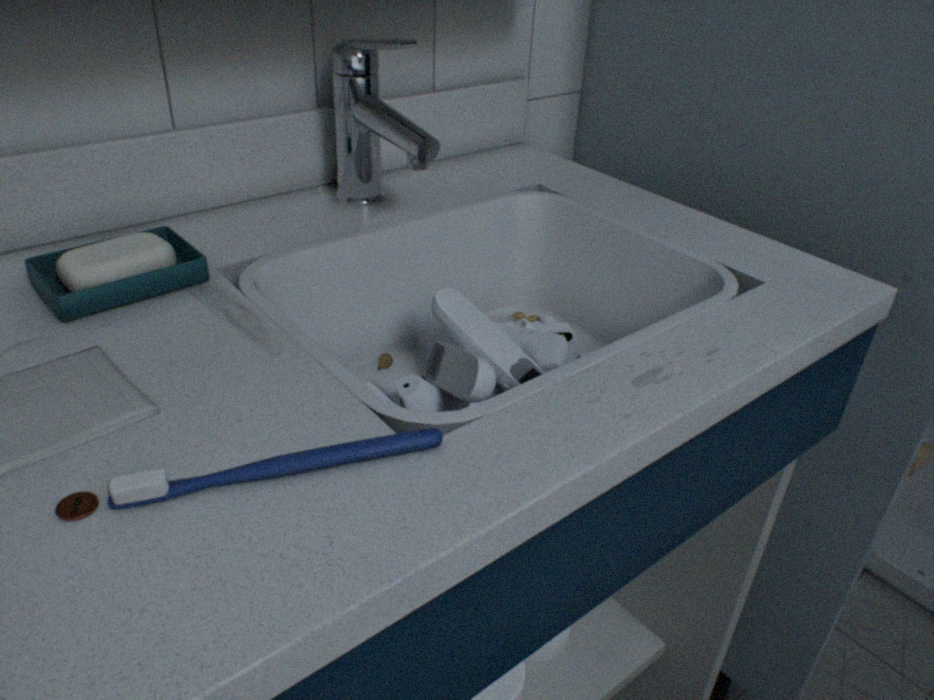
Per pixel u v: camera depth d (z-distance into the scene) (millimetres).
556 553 466
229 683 314
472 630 440
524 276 831
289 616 341
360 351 729
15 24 578
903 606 1419
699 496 582
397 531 388
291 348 530
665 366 533
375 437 435
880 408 818
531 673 973
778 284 653
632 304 749
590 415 480
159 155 678
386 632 382
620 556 534
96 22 612
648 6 888
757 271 673
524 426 467
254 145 732
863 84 729
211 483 404
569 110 1013
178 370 501
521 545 432
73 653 320
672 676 1031
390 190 801
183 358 513
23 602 341
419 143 652
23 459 417
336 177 809
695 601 948
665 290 718
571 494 435
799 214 822
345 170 745
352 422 463
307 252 667
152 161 677
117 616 337
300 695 358
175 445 437
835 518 906
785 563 986
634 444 459
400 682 413
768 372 548
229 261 641
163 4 638
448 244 765
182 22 653
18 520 382
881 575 1465
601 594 543
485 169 873
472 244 785
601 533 496
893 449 821
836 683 1274
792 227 833
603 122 995
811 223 814
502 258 817
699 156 897
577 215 788
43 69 603
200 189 717
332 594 352
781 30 775
